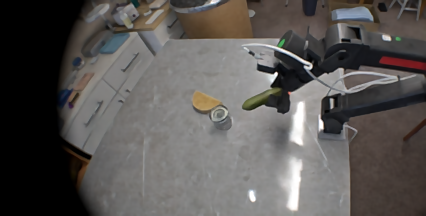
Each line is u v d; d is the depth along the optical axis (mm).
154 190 554
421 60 282
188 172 577
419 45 287
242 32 1397
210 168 576
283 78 426
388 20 2210
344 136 566
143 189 559
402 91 371
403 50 282
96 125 1040
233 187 534
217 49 922
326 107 489
